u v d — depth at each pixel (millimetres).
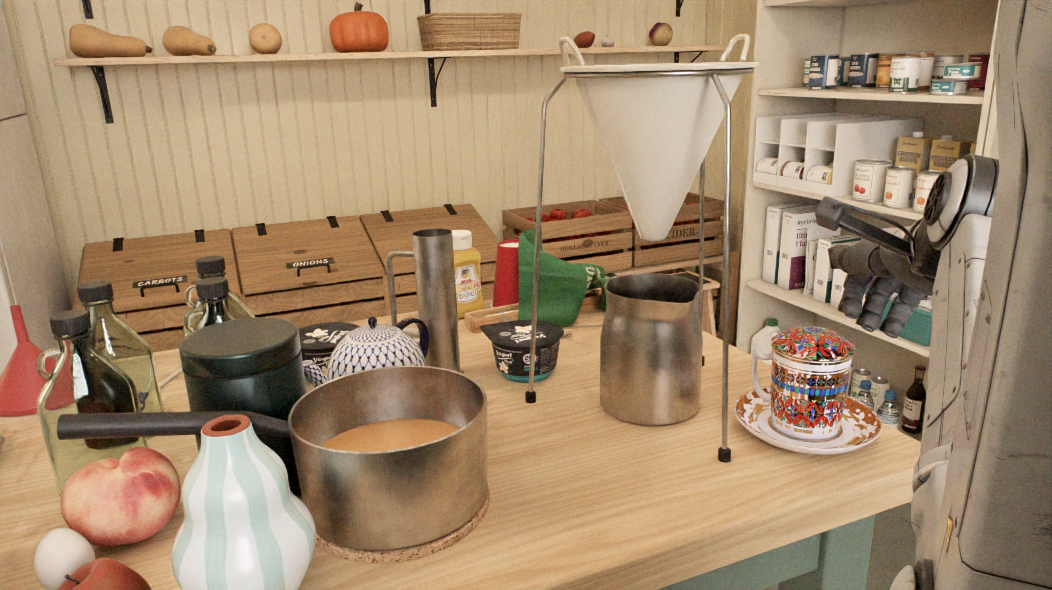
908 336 2166
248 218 2810
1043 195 194
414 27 2866
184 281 2379
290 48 2710
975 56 2027
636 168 792
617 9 3186
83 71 2474
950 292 479
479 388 724
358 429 776
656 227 834
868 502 753
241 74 2668
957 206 505
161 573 638
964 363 422
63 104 2477
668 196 808
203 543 542
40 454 843
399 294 2635
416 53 2622
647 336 838
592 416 897
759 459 791
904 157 2280
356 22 2555
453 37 2686
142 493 651
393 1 2810
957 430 290
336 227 2780
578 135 3272
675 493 734
